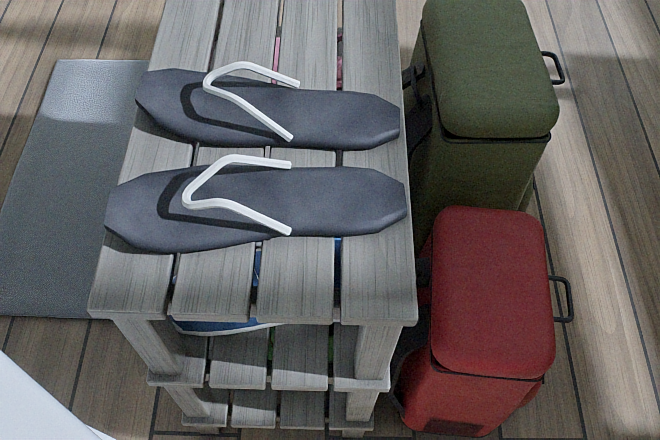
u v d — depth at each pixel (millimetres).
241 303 496
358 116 593
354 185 547
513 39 828
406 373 913
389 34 681
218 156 579
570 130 1322
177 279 507
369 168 560
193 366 679
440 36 832
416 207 972
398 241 532
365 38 676
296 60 654
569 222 1189
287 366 682
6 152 1252
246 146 587
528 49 819
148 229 513
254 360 684
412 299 502
